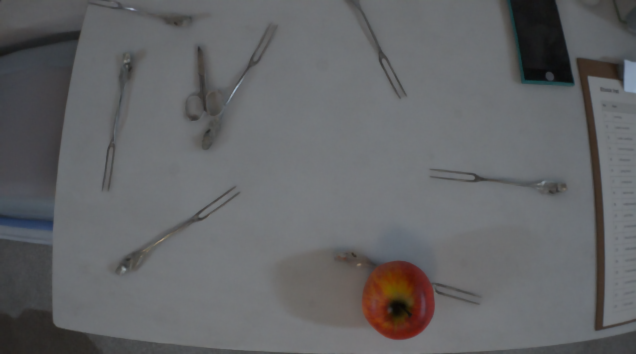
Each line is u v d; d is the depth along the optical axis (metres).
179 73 0.506
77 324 0.468
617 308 0.464
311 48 0.509
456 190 0.488
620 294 0.467
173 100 0.502
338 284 0.475
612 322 0.462
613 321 0.462
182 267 0.477
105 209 0.485
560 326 0.467
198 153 0.493
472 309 0.471
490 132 0.496
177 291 0.474
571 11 0.519
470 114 0.499
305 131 0.496
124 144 0.495
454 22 0.514
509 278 0.475
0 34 0.726
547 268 0.476
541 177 0.489
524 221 0.483
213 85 0.504
